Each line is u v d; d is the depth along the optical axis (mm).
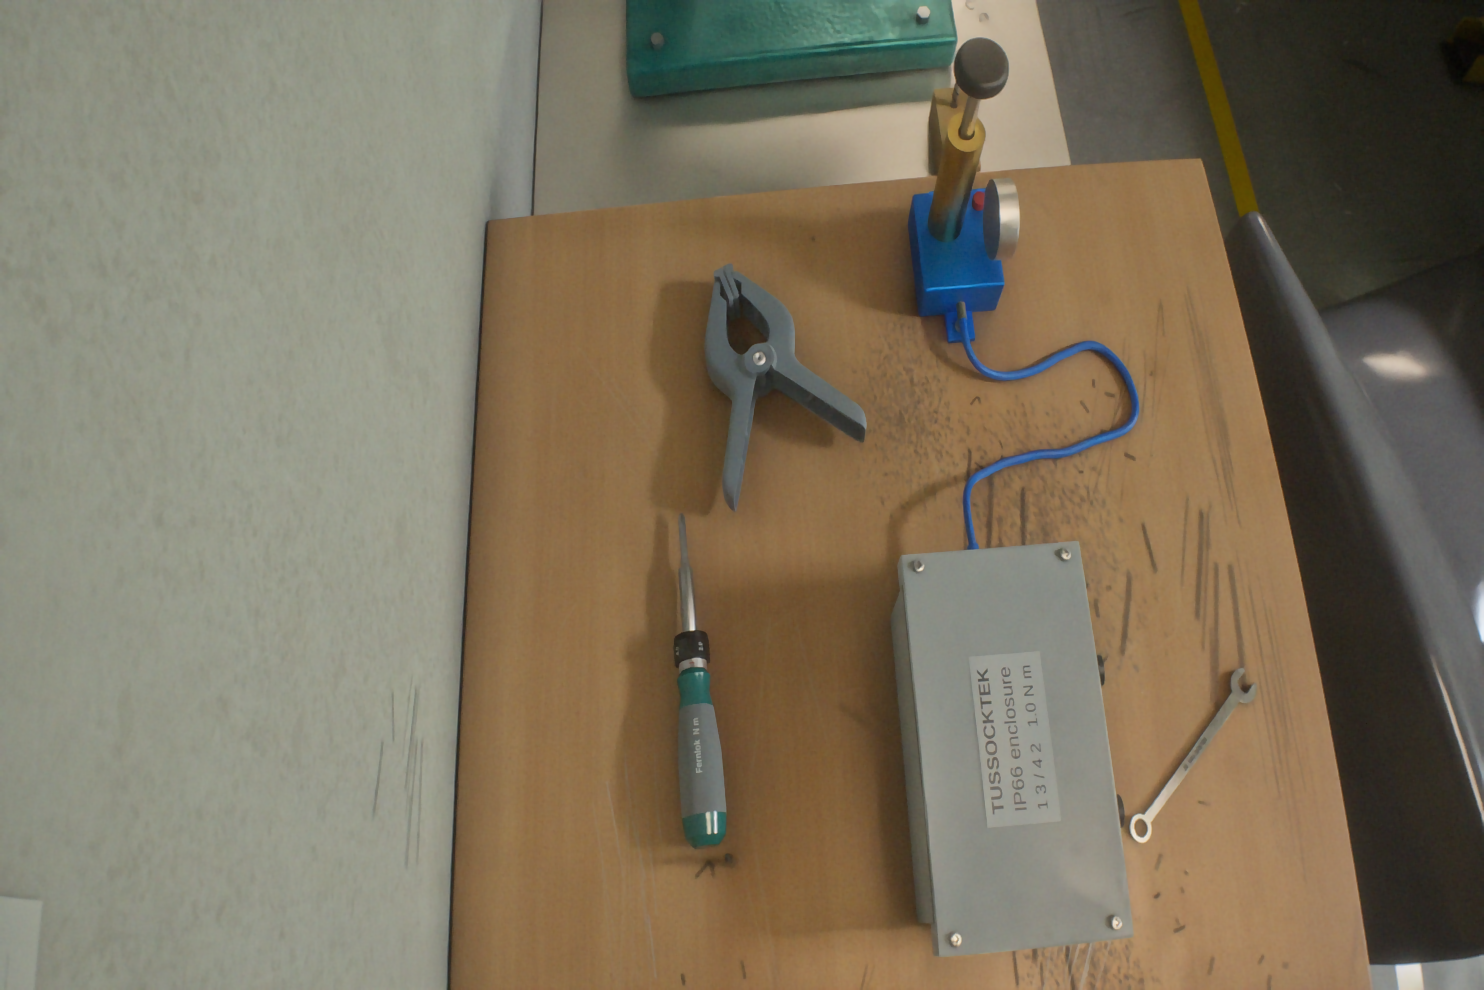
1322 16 1929
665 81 1011
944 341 743
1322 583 929
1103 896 535
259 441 420
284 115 454
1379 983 1332
